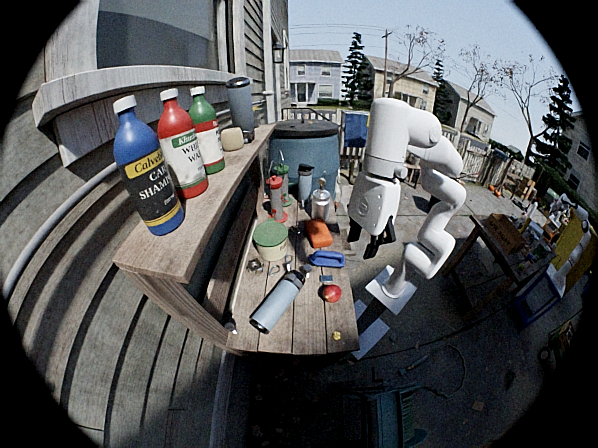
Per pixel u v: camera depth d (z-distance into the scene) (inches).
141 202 7.75
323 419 26.69
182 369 13.96
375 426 8.71
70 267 4.87
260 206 48.46
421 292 55.41
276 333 21.25
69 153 4.29
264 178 67.21
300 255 32.35
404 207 99.08
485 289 48.35
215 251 28.46
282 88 117.23
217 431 13.24
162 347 12.25
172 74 10.94
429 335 41.62
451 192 16.99
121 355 6.97
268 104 56.16
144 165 7.00
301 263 30.92
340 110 102.16
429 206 98.05
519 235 27.29
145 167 7.09
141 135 6.40
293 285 23.85
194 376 15.75
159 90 11.24
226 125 30.70
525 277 20.00
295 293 23.69
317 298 25.52
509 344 24.26
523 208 96.76
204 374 17.84
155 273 7.66
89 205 6.78
